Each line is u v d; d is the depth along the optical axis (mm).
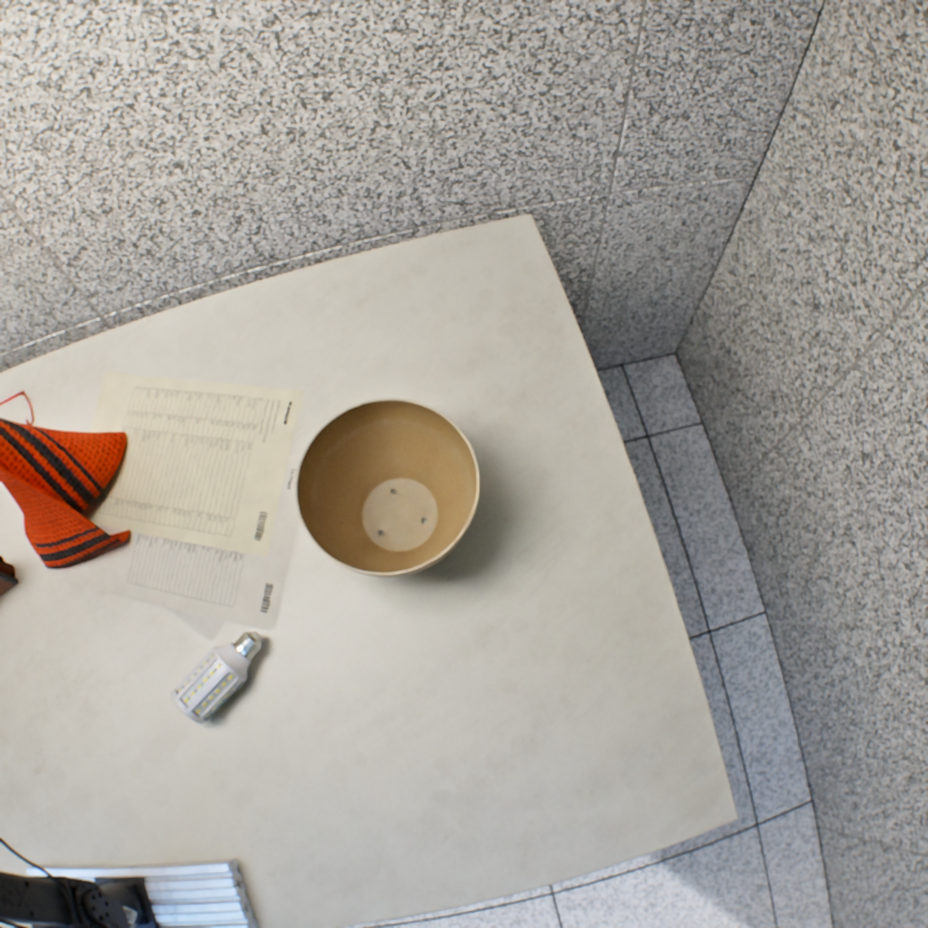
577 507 768
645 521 759
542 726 683
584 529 758
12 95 595
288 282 892
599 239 1218
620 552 747
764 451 1374
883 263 825
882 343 881
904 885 900
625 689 693
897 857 938
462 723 687
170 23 600
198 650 721
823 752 1265
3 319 957
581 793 654
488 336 849
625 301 1450
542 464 787
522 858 630
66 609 740
